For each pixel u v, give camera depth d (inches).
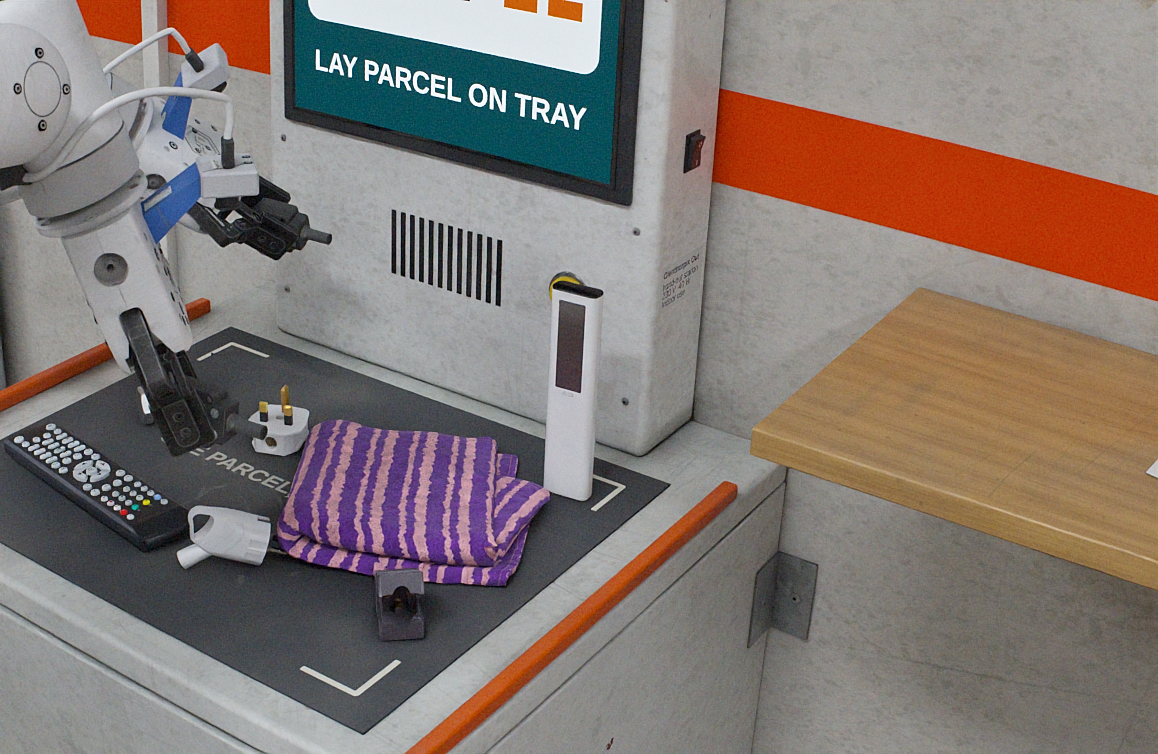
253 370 57.11
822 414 40.93
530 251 52.25
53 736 46.04
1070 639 50.69
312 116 55.06
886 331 45.88
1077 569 49.68
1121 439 40.56
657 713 50.21
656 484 51.38
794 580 55.72
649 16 46.70
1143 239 44.72
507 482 49.67
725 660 54.27
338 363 58.17
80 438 51.85
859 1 46.97
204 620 43.15
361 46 52.66
